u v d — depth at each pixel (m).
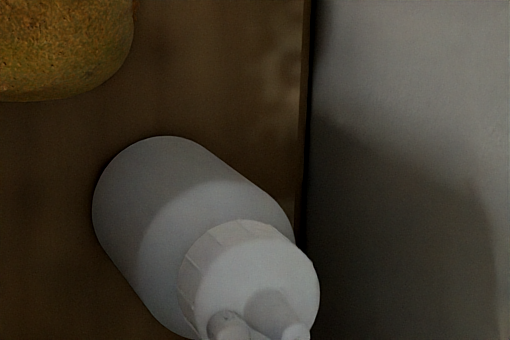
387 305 0.288
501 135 0.236
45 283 0.311
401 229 0.279
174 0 0.305
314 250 0.331
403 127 0.276
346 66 0.305
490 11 0.238
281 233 0.266
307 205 0.334
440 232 0.261
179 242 0.257
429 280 0.267
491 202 0.240
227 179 0.266
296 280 0.242
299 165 0.328
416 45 0.268
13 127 0.298
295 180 0.328
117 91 0.305
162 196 0.266
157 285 0.260
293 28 0.318
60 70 0.258
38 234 0.307
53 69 0.258
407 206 0.276
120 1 0.262
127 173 0.291
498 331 0.240
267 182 0.326
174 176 0.273
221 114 0.316
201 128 0.315
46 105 0.300
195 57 0.310
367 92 0.293
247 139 0.321
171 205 0.260
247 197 0.263
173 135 0.313
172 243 0.257
